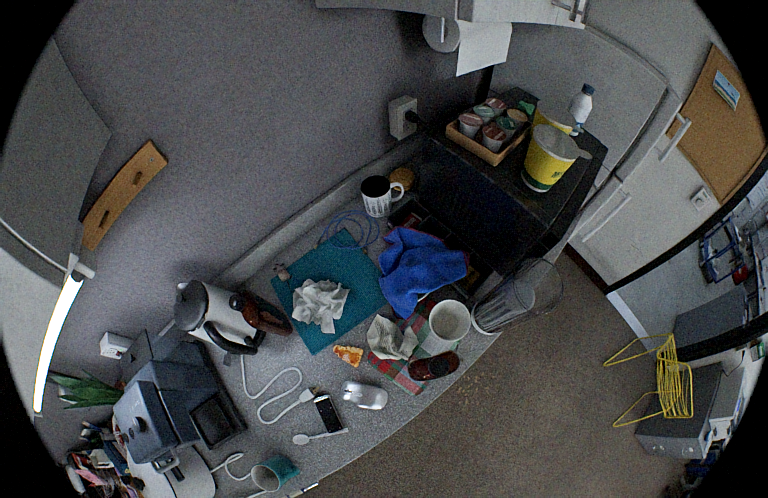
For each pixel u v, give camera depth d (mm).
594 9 398
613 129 446
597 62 353
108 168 206
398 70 515
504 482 887
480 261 590
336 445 444
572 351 1225
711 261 1011
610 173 557
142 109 205
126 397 220
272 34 277
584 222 746
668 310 1158
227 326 455
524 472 897
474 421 1124
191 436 271
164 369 338
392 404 489
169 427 240
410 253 601
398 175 742
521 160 440
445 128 493
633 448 704
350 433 459
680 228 610
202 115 300
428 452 1061
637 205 838
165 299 469
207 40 211
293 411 485
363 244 681
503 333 1351
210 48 225
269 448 434
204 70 246
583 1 201
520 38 491
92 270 135
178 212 381
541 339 1299
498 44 402
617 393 998
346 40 373
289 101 406
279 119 421
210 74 259
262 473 361
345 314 592
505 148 417
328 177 643
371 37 397
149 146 246
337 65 410
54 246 56
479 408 1158
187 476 279
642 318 1204
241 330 499
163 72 194
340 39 364
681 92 295
